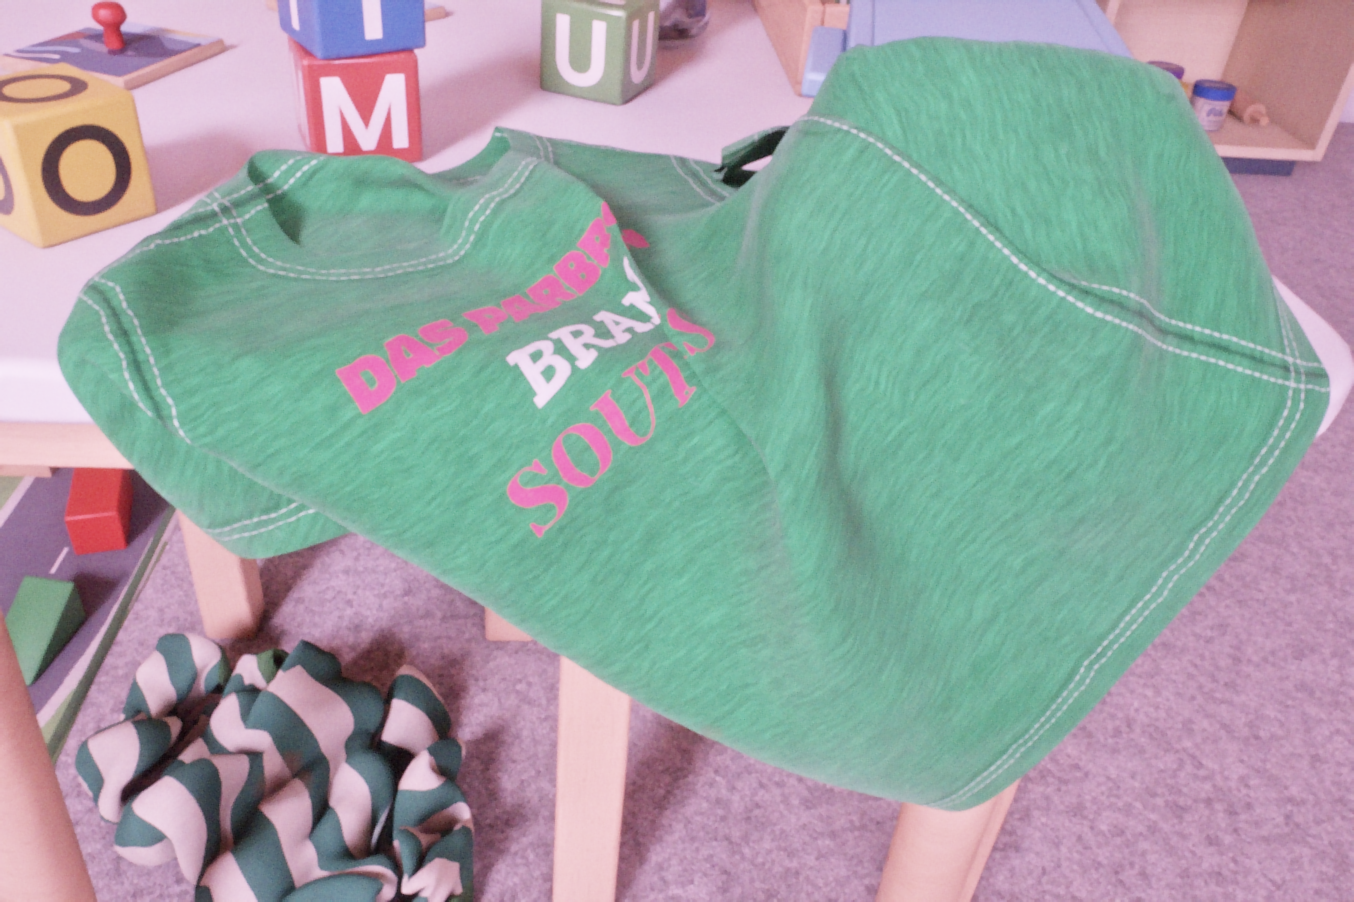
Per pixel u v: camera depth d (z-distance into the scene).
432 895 0.625
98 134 0.326
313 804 0.668
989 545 0.319
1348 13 1.758
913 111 0.293
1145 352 0.288
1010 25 0.348
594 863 0.643
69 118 0.317
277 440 0.279
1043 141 0.285
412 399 0.282
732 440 0.292
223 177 0.381
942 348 0.292
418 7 0.374
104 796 0.652
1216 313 0.299
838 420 0.289
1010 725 0.348
